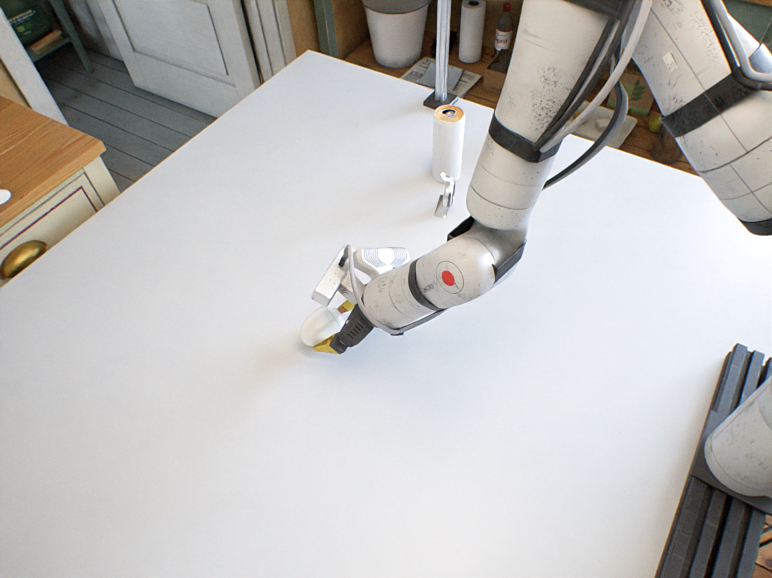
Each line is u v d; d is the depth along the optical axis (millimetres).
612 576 669
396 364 859
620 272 952
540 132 486
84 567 696
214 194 1109
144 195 1115
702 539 653
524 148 492
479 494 735
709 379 824
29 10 2588
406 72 2313
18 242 1054
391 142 1187
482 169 535
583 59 436
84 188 1133
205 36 2218
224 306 939
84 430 811
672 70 452
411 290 655
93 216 1084
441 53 1165
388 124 1226
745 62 399
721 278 936
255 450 783
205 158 1178
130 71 2691
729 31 394
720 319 887
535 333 884
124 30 2478
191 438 798
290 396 833
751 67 408
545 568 678
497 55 2232
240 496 745
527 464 757
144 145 2485
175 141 2492
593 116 2100
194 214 1076
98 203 1176
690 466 744
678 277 941
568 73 445
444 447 776
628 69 2000
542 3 423
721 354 848
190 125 2561
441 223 1037
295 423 806
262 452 781
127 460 781
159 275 986
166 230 1053
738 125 419
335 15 2302
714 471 690
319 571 685
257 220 1060
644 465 750
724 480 680
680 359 846
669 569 635
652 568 673
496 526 710
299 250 1010
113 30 2521
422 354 868
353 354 873
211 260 1003
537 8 427
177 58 2423
